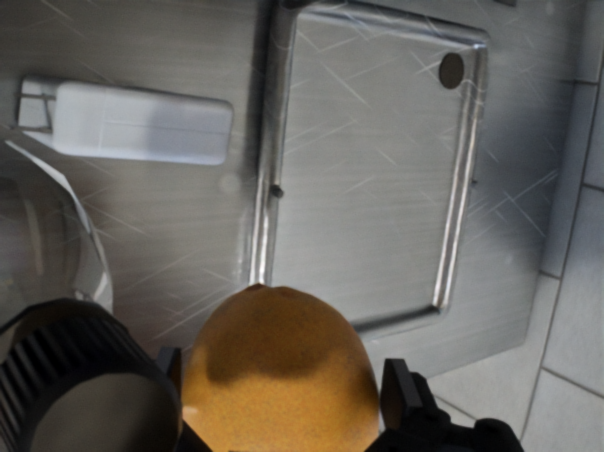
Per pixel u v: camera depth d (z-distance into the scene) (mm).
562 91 570
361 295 468
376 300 480
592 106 579
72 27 292
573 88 593
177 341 384
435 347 554
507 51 502
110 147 242
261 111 375
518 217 579
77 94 229
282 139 370
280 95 360
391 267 480
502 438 178
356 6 375
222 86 354
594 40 568
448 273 512
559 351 633
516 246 591
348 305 462
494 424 183
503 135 529
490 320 599
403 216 472
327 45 385
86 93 230
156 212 351
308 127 394
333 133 408
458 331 570
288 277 419
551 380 642
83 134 233
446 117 471
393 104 433
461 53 462
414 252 491
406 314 502
